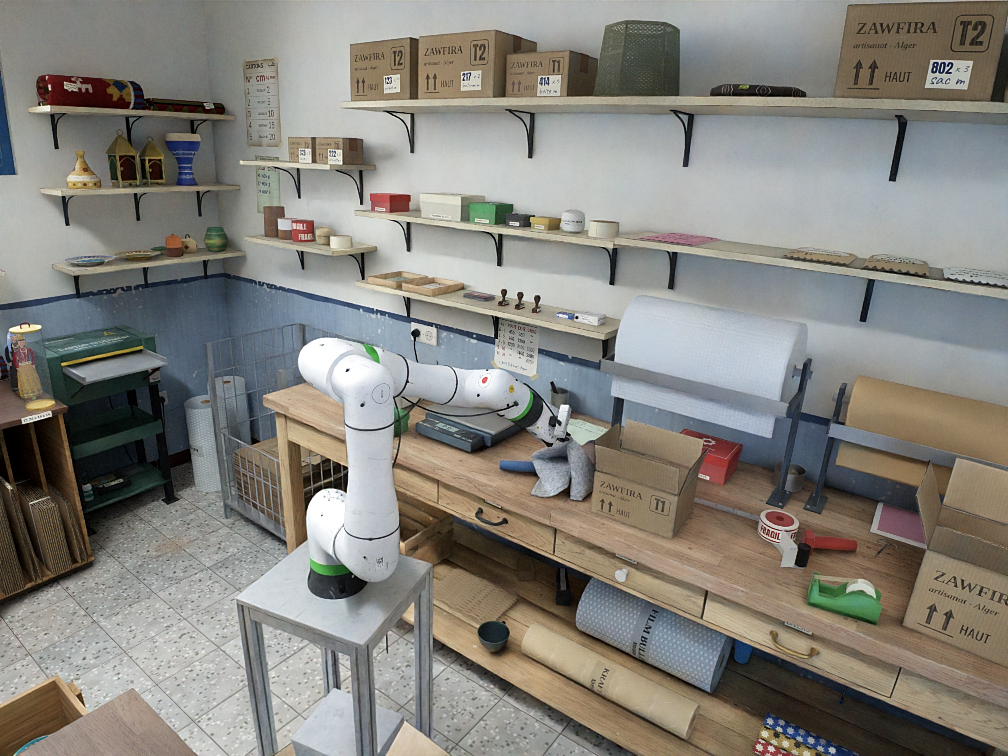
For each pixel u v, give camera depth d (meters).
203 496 3.454
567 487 1.877
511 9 2.236
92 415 3.220
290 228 2.989
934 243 1.668
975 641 1.274
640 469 1.651
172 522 3.197
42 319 2.992
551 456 1.959
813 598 1.418
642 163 2.097
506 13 2.251
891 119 1.639
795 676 2.147
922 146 1.630
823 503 1.870
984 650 1.266
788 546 1.610
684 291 2.119
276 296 3.477
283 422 2.516
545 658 2.119
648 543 1.649
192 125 3.371
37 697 1.615
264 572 2.862
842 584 1.432
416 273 2.817
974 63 1.313
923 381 1.762
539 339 2.514
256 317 3.642
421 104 2.197
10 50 2.628
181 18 3.189
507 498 1.858
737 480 2.001
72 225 3.008
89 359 2.878
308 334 3.386
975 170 1.573
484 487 1.902
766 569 1.557
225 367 3.885
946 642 1.313
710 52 1.885
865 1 1.621
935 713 1.316
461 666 2.389
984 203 1.579
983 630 1.260
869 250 1.766
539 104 1.932
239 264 3.619
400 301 2.918
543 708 2.216
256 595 1.568
